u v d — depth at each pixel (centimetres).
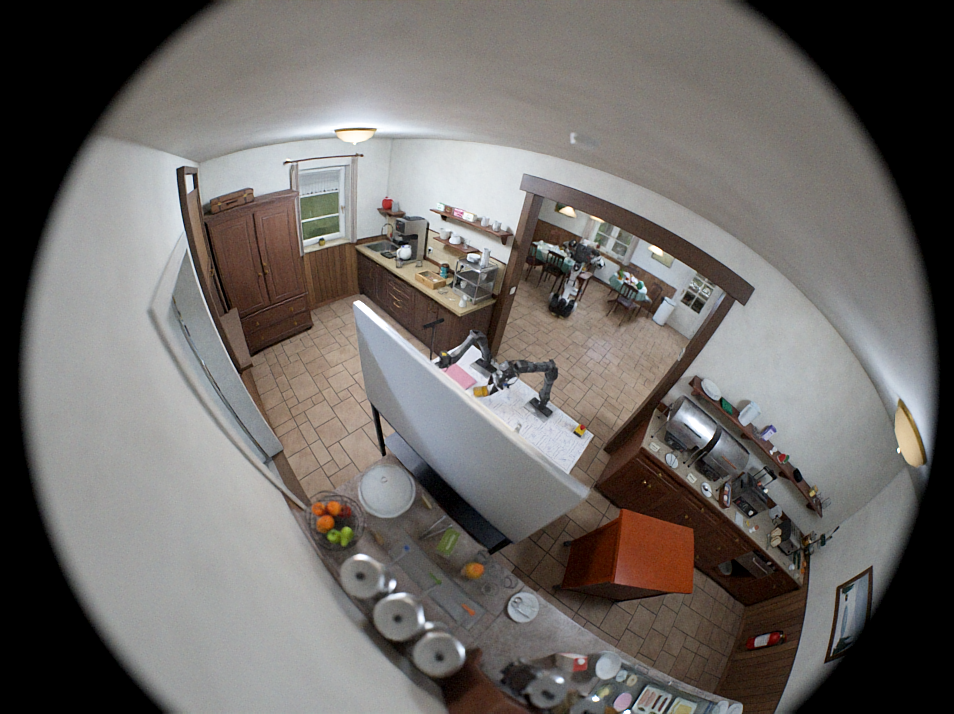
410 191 312.9
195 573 17.0
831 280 29.8
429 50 21.6
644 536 134.3
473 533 184.3
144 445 19.8
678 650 122.8
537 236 770.3
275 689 11.7
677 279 550.0
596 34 10.7
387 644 70.5
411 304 328.1
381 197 342.3
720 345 161.0
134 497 12.6
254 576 33.2
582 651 83.8
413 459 219.4
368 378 157.8
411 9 9.7
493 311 316.0
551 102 41.4
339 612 61.0
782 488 139.5
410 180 303.0
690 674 97.3
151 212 31.1
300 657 23.6
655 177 88.2
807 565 90.1
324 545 104.1
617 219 176.8
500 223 238.8
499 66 26.5
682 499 176.7
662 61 10.6
